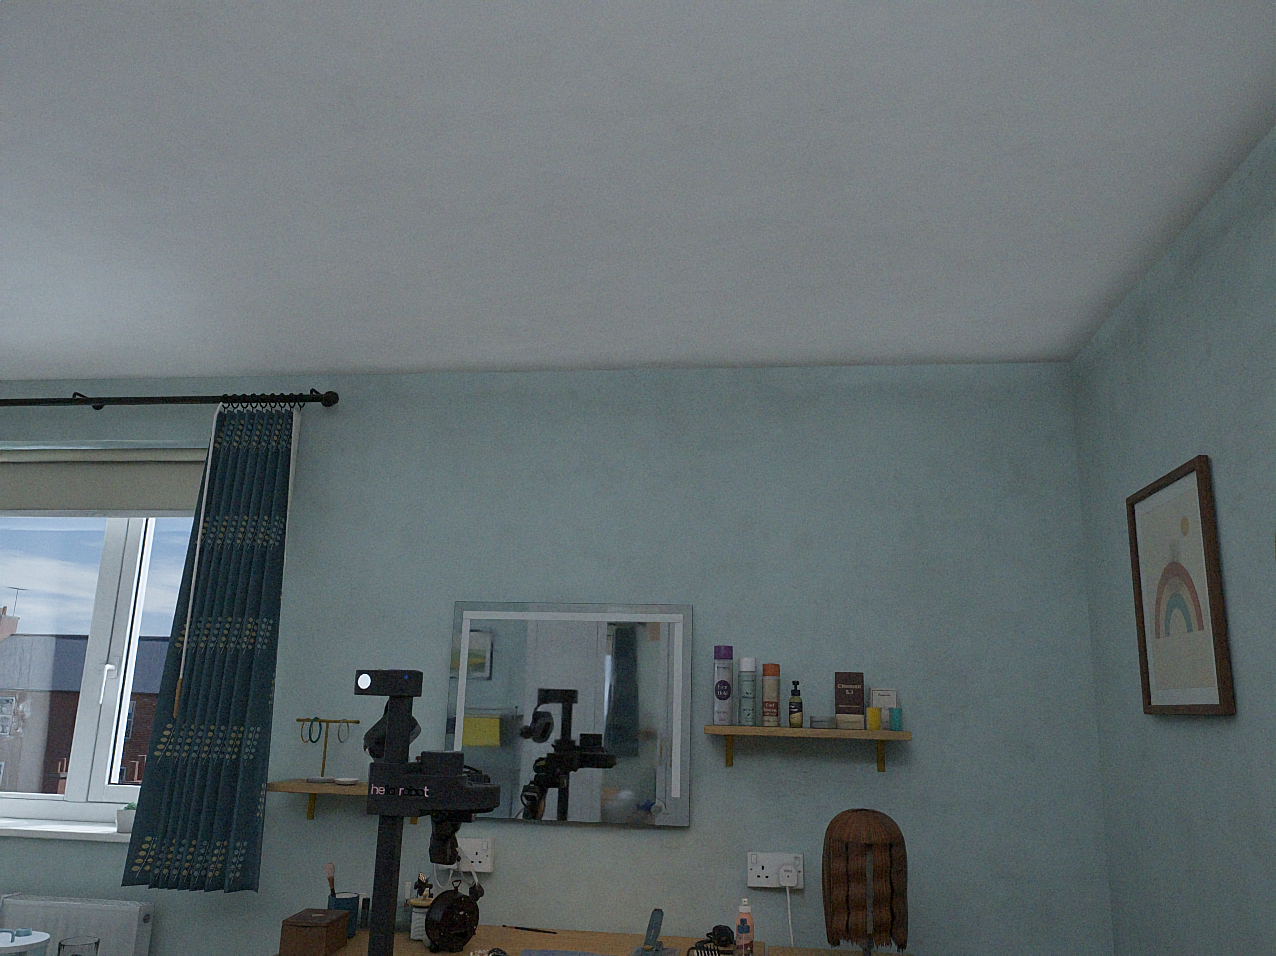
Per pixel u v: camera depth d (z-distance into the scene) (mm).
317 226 2128
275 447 2917
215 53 1565
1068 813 2534
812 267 2255
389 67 1587
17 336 2842
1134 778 2313
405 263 2295
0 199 2051
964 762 2595
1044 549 2693
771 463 2847
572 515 2890
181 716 2709
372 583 2922
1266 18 1420
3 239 2233
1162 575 2111
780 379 2902
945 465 2781
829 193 1932
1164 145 1739
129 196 2023
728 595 2776
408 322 2652
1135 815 2307
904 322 2554
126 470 3206
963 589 2697
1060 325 2544
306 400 2952
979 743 2601
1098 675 2563
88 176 1950
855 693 2596
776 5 1423
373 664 2865
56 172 1938
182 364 3041
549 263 2274
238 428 2945
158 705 2721
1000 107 1645
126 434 3144
